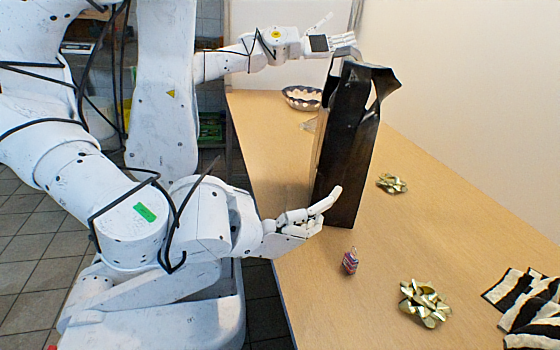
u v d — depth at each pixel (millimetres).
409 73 1208
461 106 974
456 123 997
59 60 418
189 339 840
